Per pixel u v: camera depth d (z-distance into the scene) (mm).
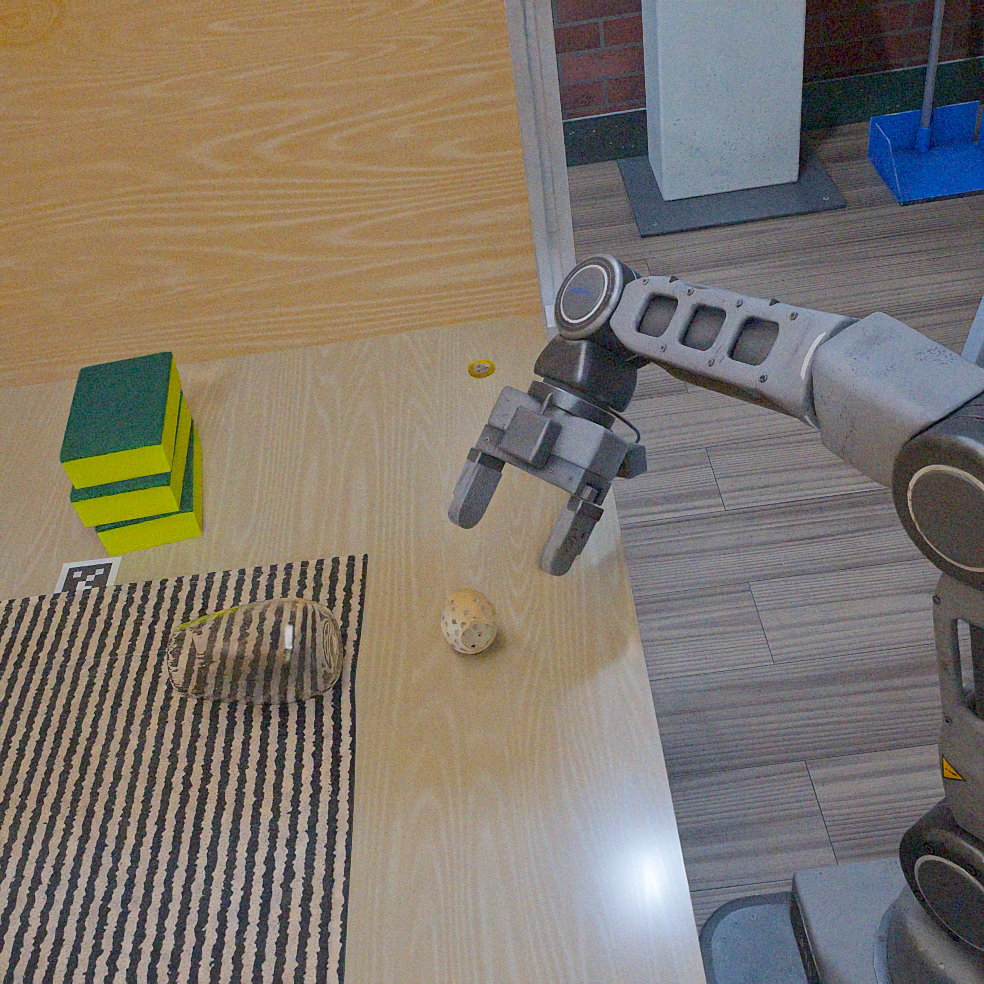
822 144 3057
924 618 1824
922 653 1773
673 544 2021
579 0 2882
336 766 843
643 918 729
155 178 1142
